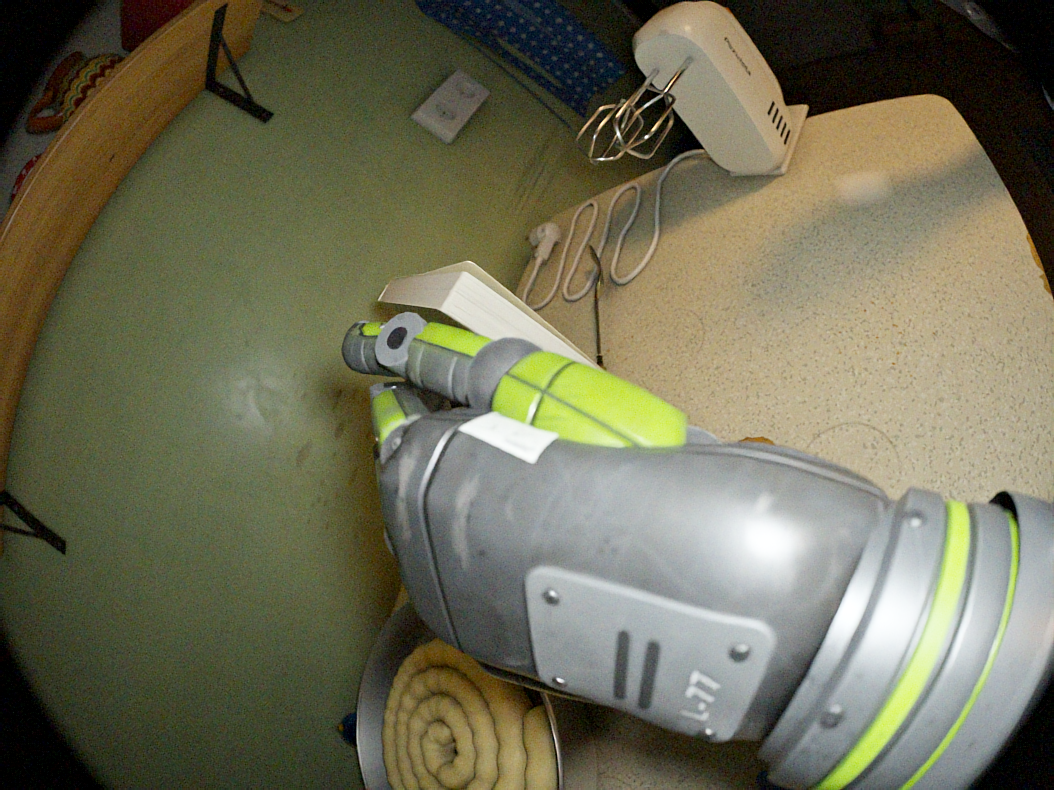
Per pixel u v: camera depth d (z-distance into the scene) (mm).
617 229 499
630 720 214
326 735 403
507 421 81
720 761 156
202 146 338
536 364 87
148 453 317
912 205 204
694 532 53
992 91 423
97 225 251
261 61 366
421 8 524
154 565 303
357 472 489
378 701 371
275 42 371
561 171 729
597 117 811
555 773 195
